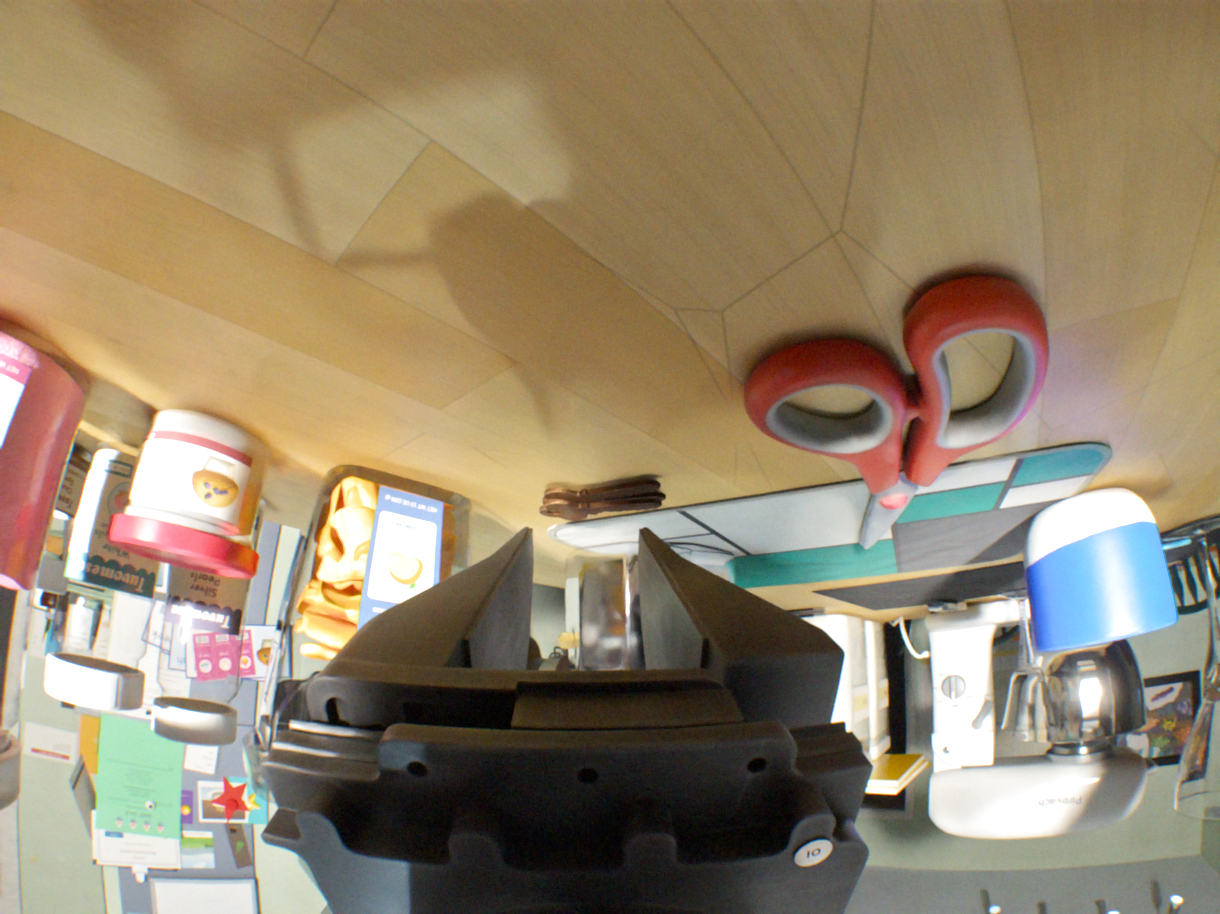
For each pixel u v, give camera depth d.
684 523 0.246
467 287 0.093
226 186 0.062
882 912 1.910
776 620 0.084
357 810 0.052
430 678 0.063
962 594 0.527
